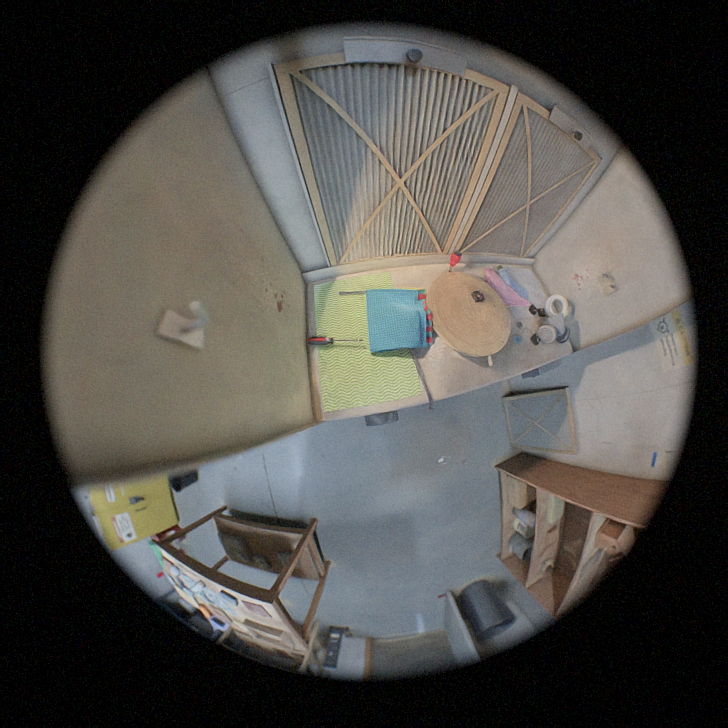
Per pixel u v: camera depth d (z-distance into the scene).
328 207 0.377
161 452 0.072
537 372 0.543
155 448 0.067
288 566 0.478
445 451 1.165
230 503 1.013
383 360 0.534
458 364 0.521
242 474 1.125
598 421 0.428
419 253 0.599
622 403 0.291
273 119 0.130
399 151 0.242
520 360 0.512
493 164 0.236
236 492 1.060
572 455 0.567
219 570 0.635
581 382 0.574
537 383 0.951
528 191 0.284
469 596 0.491
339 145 0.217
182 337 0.121
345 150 0.234
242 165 0.186
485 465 1.093
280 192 0.301
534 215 0.373
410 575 0.771
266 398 0.275
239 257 0.231
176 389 0.107
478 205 0.377
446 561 0.799
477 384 0.497
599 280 0.303
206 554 0.703
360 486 1.109
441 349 0.539
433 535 0.921
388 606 0.605
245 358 0.237
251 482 1.104
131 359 0.063
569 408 0.634
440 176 0.306
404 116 0.161
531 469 0.781
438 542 0.890
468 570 0.717
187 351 0.129
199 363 0.144
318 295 0.621
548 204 0.307
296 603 0.587
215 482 1.075
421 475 1.117
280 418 0.306
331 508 1.049
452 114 0.142
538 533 0.452
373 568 0.824
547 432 0.780
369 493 1.089
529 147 0.152
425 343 0.530
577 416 0.585
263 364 0.288
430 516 0.990
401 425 1.252
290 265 0.487
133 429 0.053
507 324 0.508
